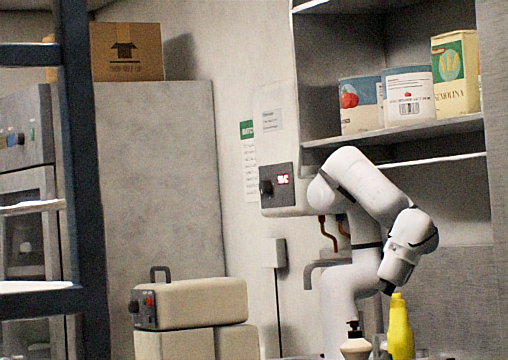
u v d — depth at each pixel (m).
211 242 4.681
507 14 2.216
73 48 1.220
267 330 4.453
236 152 4.585
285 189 3.817
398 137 3.446
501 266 2.262
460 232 3.496
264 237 4.439
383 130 3.275
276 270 4.378
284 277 4.333
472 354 3.457
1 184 4.852
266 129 3.903
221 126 4.675
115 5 5.455
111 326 4.505
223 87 4.646
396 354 2.720
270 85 3.884
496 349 3.369
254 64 4.439
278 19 4.283
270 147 3.889
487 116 2.275
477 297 3.425
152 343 4.163
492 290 3.370
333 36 3.692
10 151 4.729
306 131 3.639
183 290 4.158
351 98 3.526
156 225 4.595
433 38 3.274
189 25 4.859
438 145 3.561
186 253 4.637
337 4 3.541
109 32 4.666
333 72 3.686
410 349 2.727
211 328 4.191
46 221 4.449
